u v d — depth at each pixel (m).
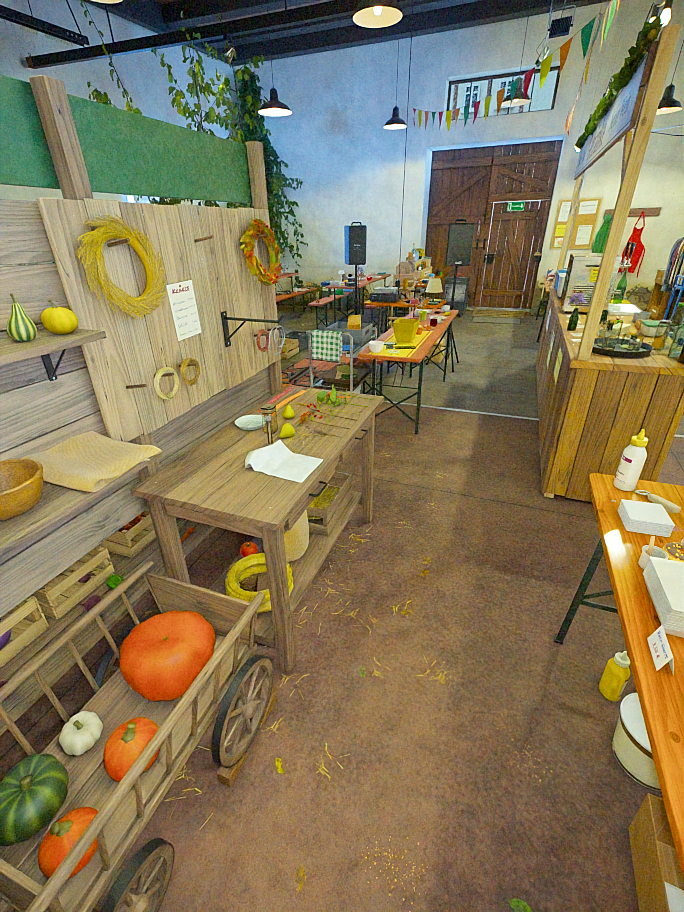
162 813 1.407
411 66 7.642
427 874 1.268
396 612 2.098
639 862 1.249
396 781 1.471
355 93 8.110
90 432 1.507
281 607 1.644
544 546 2.511
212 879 1.268
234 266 2.007
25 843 1.111
